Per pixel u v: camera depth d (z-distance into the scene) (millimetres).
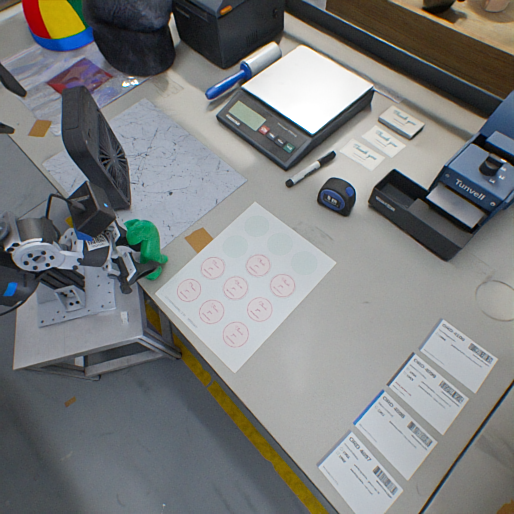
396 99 806
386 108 797
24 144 815
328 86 768
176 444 1329
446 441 506
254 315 604
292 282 626
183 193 725
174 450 1321
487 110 767
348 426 522
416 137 755
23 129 836
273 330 591
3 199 1892
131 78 894
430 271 620
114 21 756
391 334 577
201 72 889
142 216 706
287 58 817
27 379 1469
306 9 940
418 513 480
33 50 965
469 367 547
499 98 736
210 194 719
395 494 483
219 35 803
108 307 1072
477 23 1058
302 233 669
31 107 868
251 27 852
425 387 539
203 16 798
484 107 767
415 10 961
